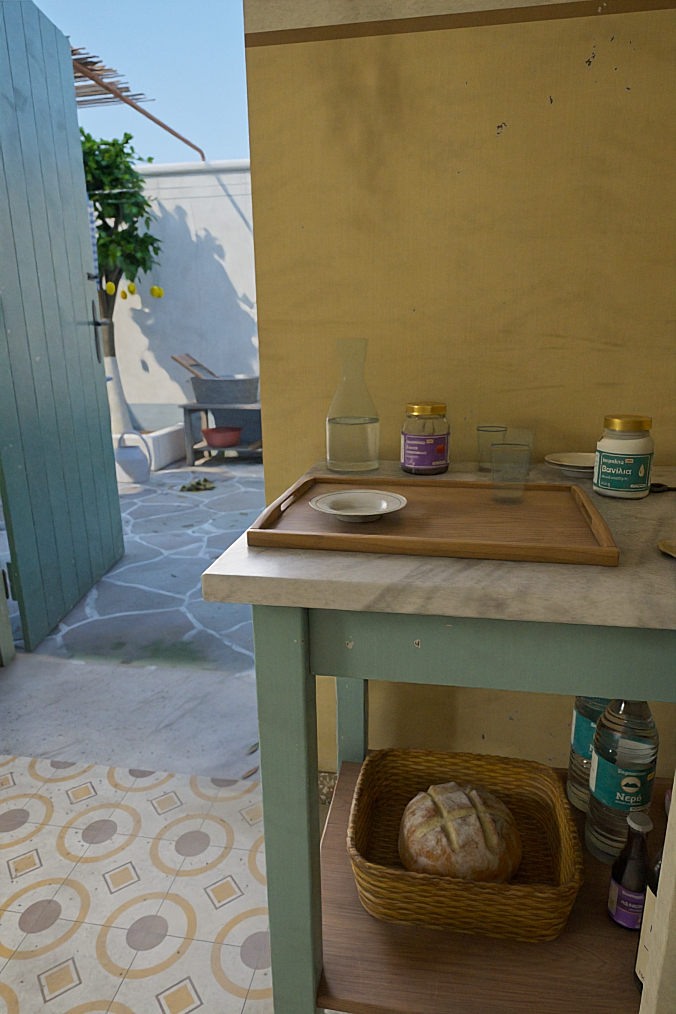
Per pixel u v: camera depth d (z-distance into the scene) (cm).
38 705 178.5
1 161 192.5
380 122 103.1
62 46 237.1
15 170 200.8
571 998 79.8
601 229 101.8
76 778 149.1
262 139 106.7
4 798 143.0
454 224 105.2
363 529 73.0
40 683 189.7
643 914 78.2
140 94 362.4
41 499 215.3
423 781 111.4
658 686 63.0
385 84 101.5
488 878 90.2
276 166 107.5
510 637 64.3
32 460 209.4
